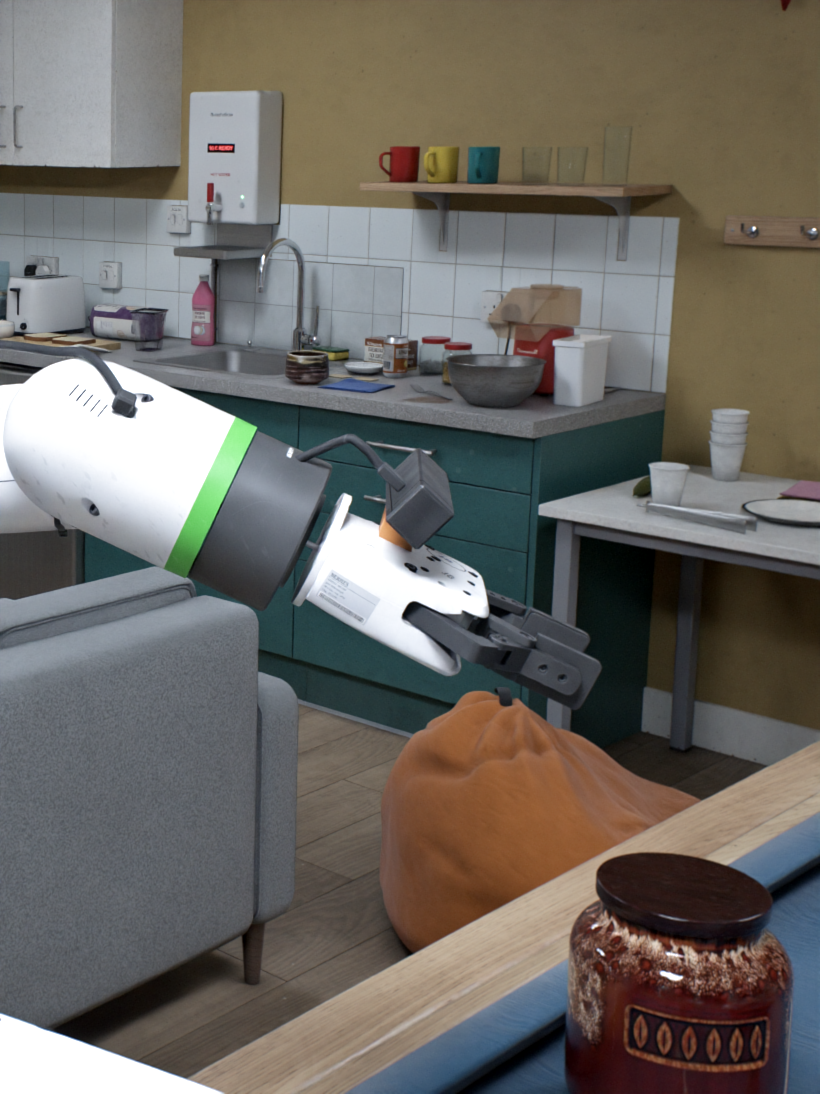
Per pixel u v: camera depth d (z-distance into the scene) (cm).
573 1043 144.1
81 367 104.3
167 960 301.4
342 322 520.8
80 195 595.2
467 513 429.9
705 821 198.1
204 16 545.0
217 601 310.3
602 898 141.8
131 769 287.7
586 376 430.3
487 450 423.4
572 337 439.6
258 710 312.6
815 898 189.0
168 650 290.7
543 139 465.9
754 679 443.9
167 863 297.2
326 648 468.2
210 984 328.7
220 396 483.8
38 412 102.6
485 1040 151.4
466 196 485.0
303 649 474.1
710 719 452.3
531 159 469.2
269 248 508.7
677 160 440.3
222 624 300.8
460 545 432.7
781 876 186.0
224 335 555.4
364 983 160.2
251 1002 322.2
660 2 438.5
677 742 451.6
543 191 441.2
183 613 302.0
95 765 281.3
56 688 273.0
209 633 298.1
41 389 103.1
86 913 284.9
